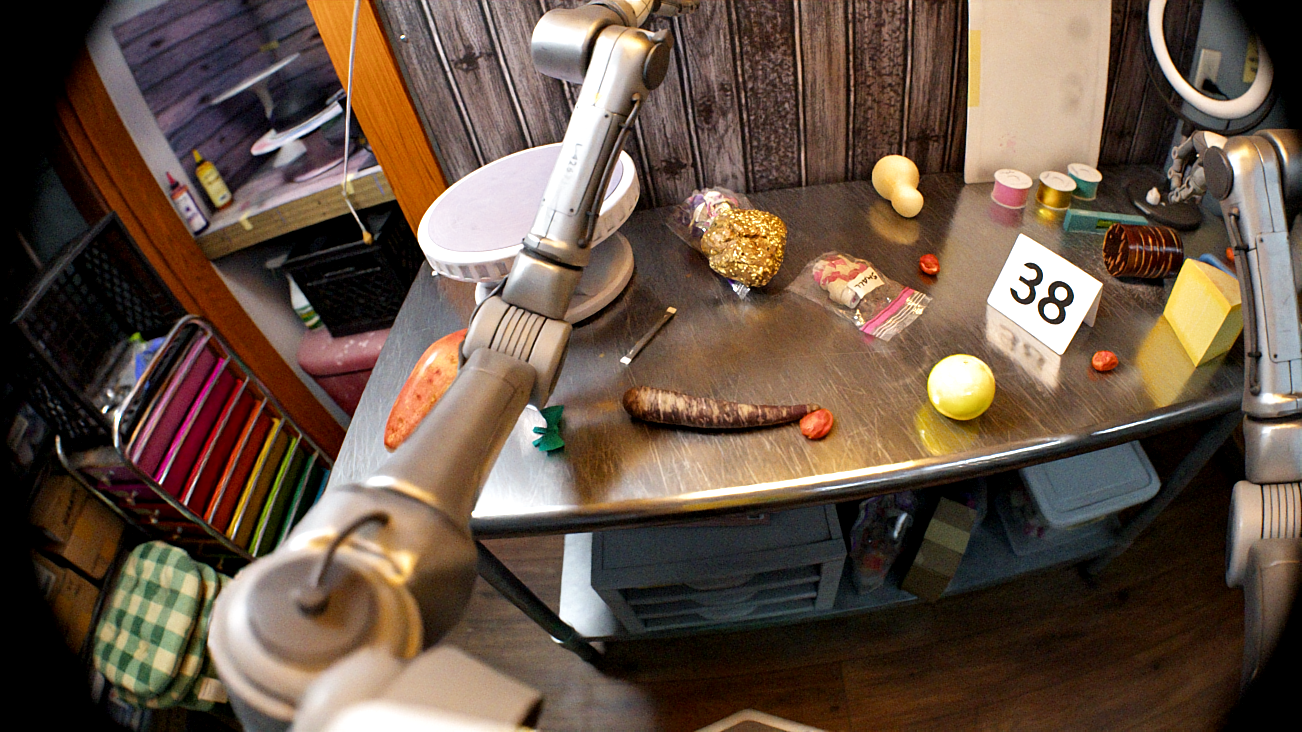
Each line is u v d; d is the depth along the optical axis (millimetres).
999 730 948
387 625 217
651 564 885
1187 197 475
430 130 836
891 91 811
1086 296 536
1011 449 510
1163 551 1105
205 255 1144
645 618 1072
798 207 875
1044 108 767
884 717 1039
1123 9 651
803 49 766
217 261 1215
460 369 471
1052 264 569
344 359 1365
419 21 697
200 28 1066
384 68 732
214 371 986
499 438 424
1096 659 985
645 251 853
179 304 895
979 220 783
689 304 747
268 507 1080
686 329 713
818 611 1048
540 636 1310
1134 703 876
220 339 990
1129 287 630
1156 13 583
